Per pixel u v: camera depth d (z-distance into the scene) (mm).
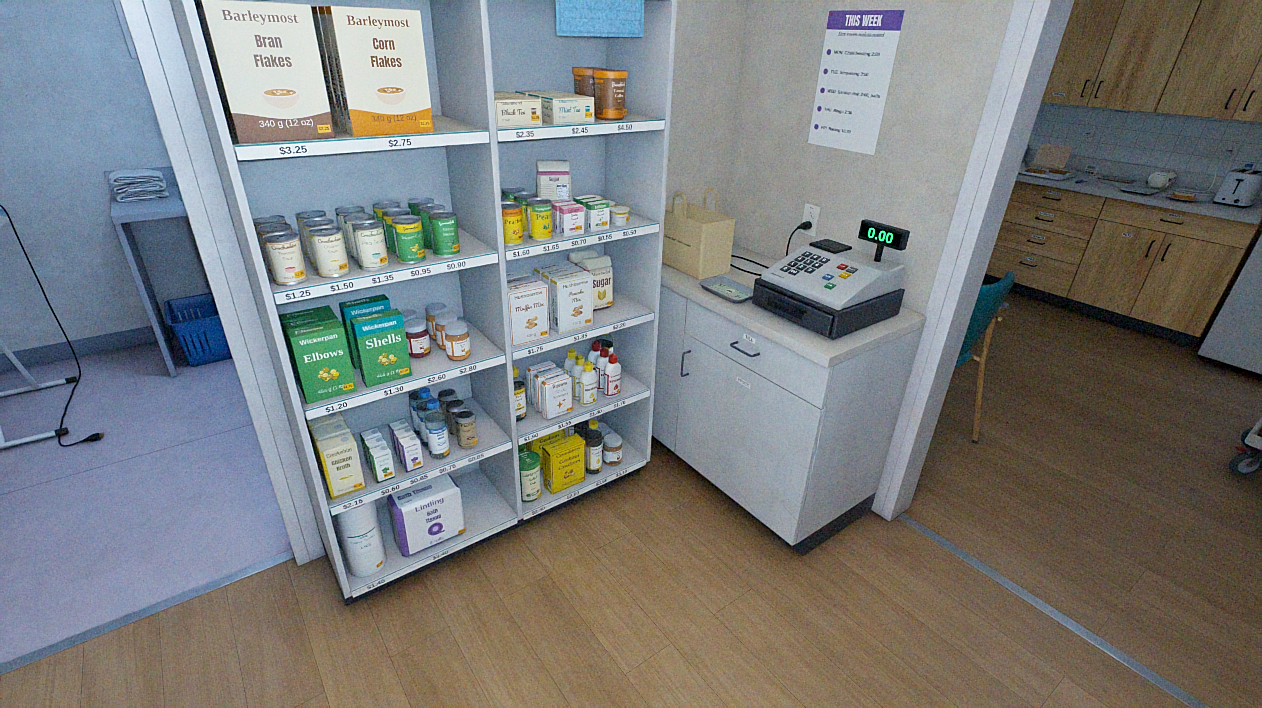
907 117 1937
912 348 2072
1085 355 3736
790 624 1955
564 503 2399
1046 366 3590
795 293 1937
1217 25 3572
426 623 1915
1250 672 1864
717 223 2219
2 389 3014
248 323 1704
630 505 2420
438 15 1637
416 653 1823
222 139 1240
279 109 1302
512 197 1902
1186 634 1975
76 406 2905
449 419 1993
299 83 1303
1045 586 2129
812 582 2108
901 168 1995
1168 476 2702
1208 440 2963
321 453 1667
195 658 1788
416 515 1944
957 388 3327
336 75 1399
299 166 1630
